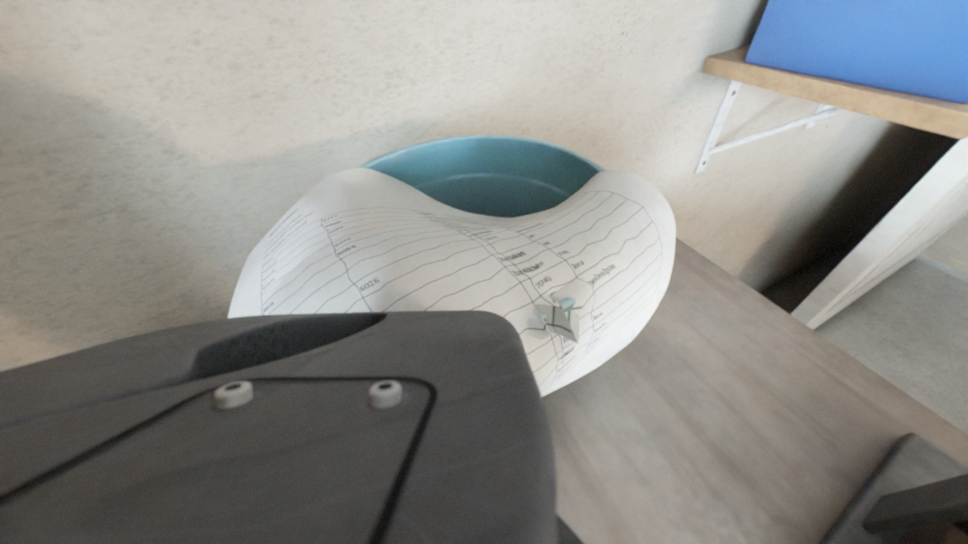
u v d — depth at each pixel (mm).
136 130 226
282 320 63
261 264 171
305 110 261
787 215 867
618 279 141
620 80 374
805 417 246
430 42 269
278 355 62
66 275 260
